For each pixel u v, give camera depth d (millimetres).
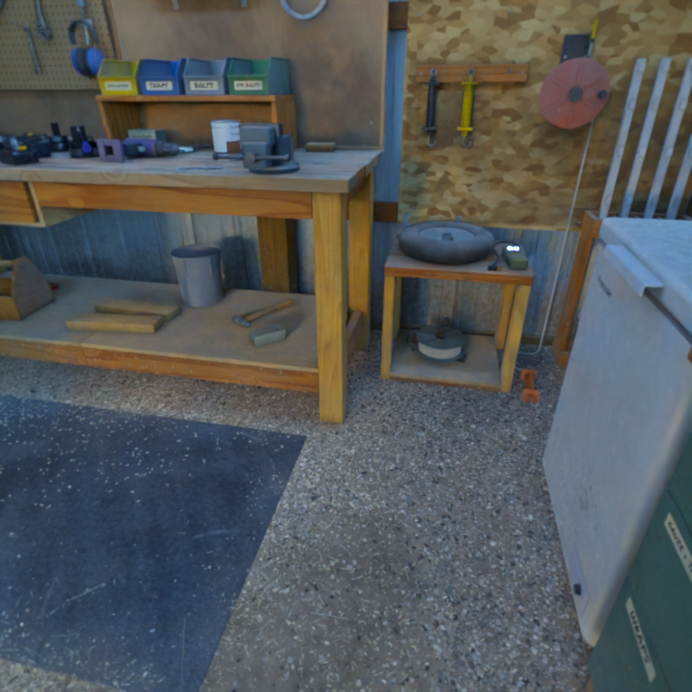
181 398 1940
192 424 1786
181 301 2218
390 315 1901
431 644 1081
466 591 1196
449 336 2128
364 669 1036
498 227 2075
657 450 797
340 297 1531
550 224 2025
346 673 1029
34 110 2117
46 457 1630
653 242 979
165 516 1404
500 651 1069
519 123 1870
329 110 1865
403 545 1316
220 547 1309
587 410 1159
